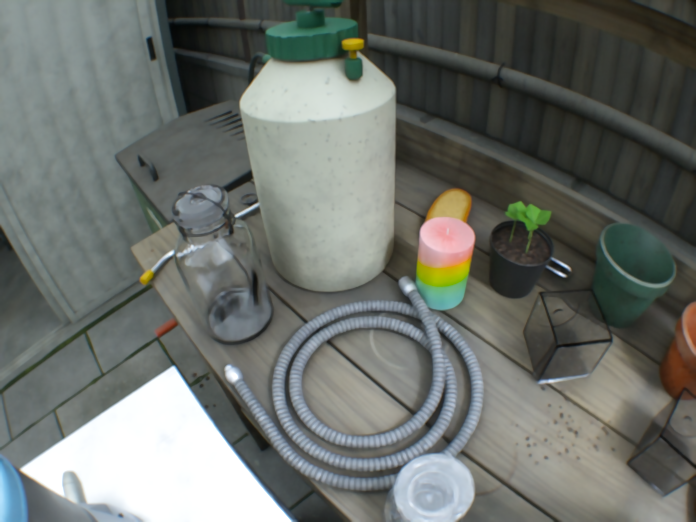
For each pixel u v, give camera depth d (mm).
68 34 1022
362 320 510
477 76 795
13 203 1162
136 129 1451
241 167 849
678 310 482
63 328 1590
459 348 476
